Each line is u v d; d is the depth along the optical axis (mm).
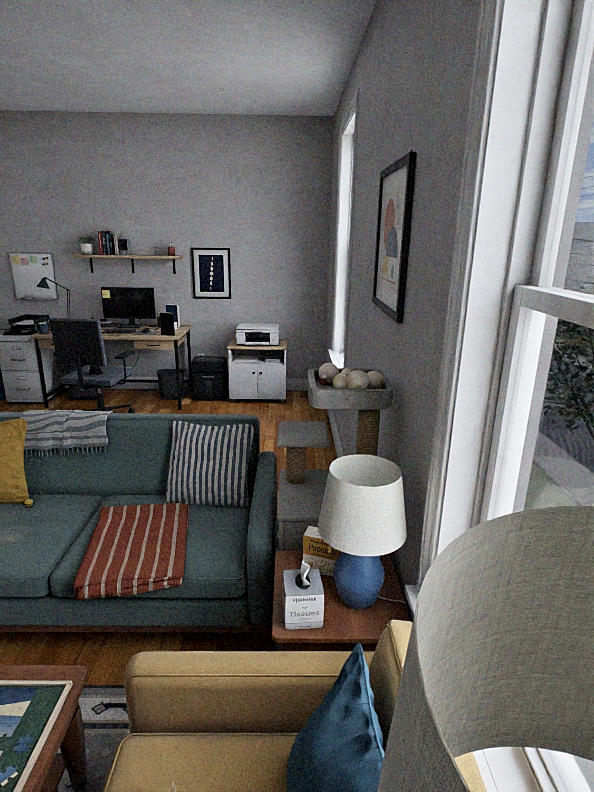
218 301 5286
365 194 2686
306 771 999
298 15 2568
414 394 1598
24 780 1170
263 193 4956
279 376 5046
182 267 5173
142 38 2904
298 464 2032
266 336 4993
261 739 1294
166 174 4893
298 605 1428
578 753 439
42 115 4720
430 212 1436
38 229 5041
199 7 2493
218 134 4786
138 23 2695
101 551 1998
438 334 1347
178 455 2377
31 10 2555
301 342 5435
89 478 2514
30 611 1950
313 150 4839
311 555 1683
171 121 4747
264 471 2376
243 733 1325
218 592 1917
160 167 4872
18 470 2360
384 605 1556
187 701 1301
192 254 5112
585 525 354
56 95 4159
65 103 4417
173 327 4718
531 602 380
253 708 1309
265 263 5169
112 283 5216
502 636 389
